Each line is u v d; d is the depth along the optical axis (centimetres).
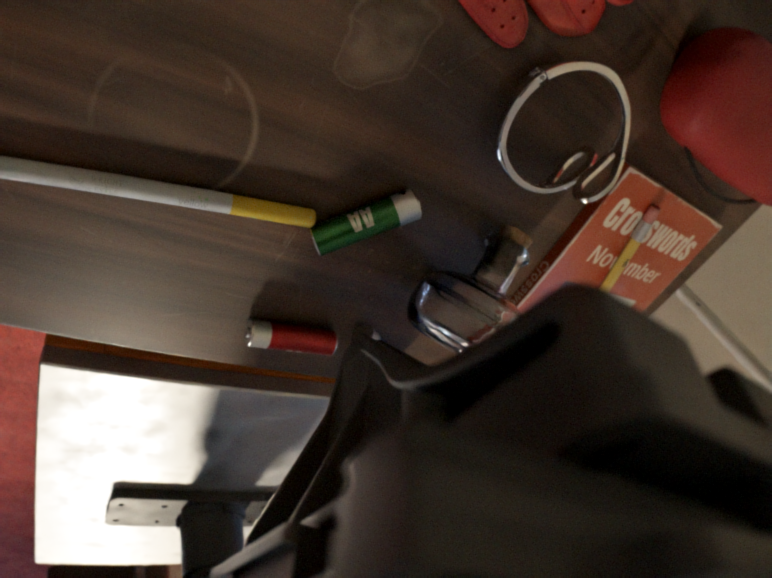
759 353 54.9
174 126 16.6
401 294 25.8
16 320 20.9
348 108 17.7
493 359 5.2
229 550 38.8
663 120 19.5
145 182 17.3
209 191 18.3
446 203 22.1
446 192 21.6
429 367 6.9
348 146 18.9
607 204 23.4
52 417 29.4
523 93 17.7
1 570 203.5
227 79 15.9
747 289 57.9
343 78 16.8
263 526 10.6
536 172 22.0
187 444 35.2
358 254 23.1
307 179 19.5
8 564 199.1
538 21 16.6
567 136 20.8
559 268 26.1
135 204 18.4
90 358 27.7
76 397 28.5
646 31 17.7
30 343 104.4
